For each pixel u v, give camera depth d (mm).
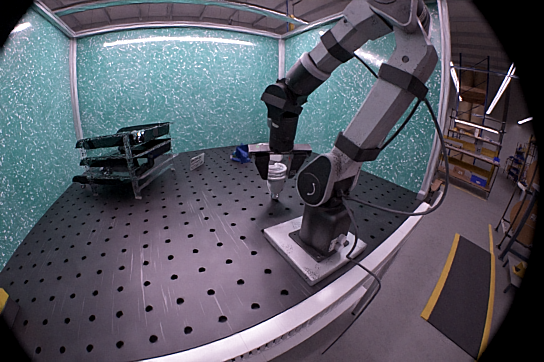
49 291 171
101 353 123
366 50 589
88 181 526
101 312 178
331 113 877
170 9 5376
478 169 2478
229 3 599
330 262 283
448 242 1254
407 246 1336
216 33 854
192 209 473
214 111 1049
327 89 855
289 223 392
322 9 5366
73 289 196
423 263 1107
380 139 208
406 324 694
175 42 780
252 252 341
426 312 707
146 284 254
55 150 489
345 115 802
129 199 509
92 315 169
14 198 245
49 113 431
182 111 962
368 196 540
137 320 185
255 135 1238
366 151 208
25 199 293
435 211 1824
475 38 2816
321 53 216
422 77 127
